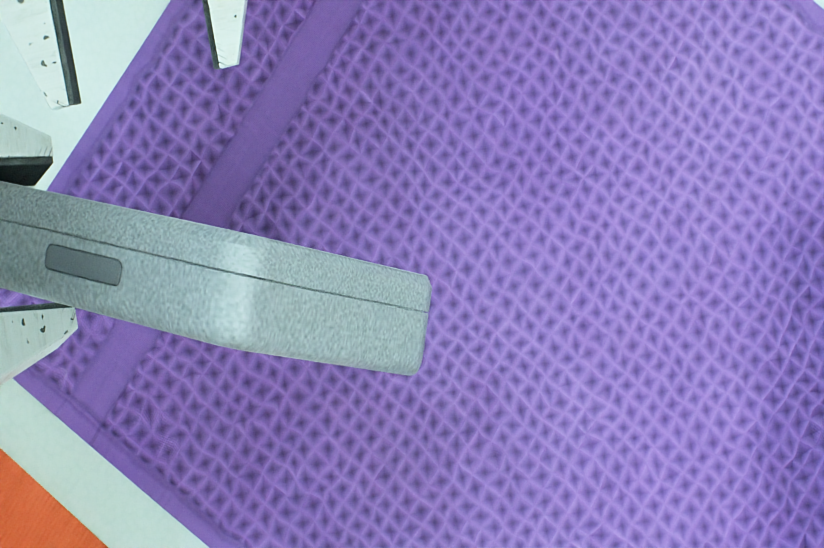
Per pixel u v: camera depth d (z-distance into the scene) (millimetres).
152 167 699
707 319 691
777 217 696
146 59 704
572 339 690
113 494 686
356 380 689
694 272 693
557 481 684
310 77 703
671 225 695
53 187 698
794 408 687
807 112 701
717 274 693
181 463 685
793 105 701
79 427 687
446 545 681
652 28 705
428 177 698
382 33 705
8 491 683
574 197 697
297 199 697
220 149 699
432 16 706
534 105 701
